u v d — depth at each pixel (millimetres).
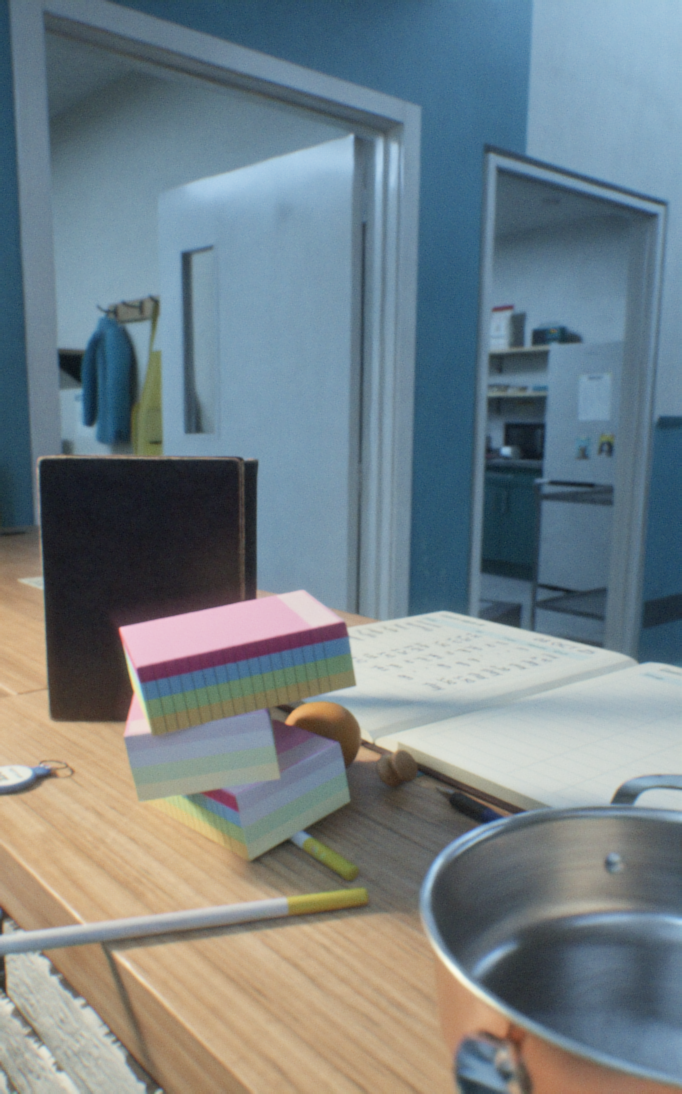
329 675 448
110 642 637
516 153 2616
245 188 2693
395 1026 325
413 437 2493
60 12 1701
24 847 457
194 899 409
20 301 1743
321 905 397
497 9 2472
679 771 536
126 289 3646
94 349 3741
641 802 492
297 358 2615
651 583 3444
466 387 2606
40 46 1686
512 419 6460
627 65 2889
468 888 353
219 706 432
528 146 2634
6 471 1772
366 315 2467
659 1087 228
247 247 2717
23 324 1753
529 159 2674
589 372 5193
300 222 2541
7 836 469
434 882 324
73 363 3990
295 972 356
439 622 927
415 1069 303
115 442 3732
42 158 1717
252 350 2756
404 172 2316
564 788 509
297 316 2595
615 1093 234
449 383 2557
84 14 1730
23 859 445
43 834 471
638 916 383
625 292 5680
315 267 2519
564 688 706
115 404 3597
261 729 436
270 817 448
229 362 2843
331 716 538
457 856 346
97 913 397
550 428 5441
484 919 363
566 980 349
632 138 2962
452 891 340
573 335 6004
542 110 2652
